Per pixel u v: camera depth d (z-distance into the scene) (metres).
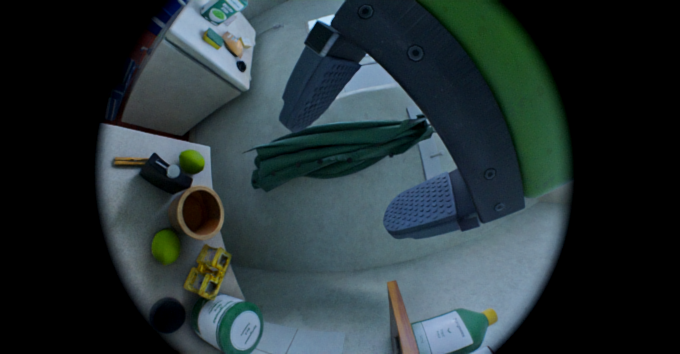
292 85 0.054
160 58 0.221
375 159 0.553
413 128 0.487
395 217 0.088
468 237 0.508
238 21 0.487
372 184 0.610
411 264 0.521
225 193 0.751
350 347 0.211
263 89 0.736
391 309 0.180
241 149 0.739
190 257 0.205
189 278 0.174
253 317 0.198
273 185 0.567
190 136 0.847
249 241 0.707
